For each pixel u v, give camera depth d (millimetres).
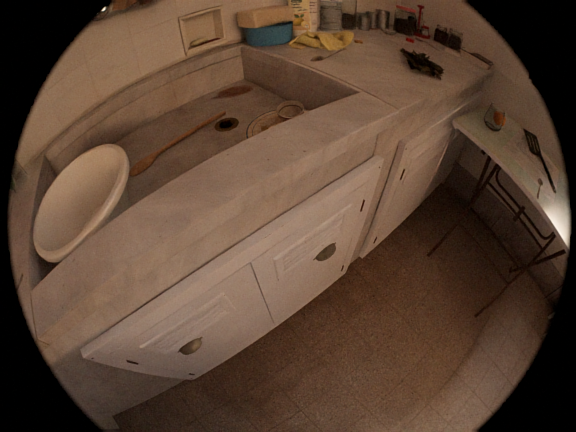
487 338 925
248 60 693
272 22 607
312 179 472
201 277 409
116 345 355
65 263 251
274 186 337
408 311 1082
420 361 931
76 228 421
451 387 819
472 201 1000
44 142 455
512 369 766
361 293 1155
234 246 442
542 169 586
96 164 420
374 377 918
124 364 414
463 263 1197
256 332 834
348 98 435
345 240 761
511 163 587
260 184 317
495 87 821
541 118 649
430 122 662
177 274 395
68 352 294
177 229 279
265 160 337
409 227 1352
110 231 280
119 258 258
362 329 1054
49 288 226
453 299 1087
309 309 1124
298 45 643
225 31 646
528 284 1047
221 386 917
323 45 615
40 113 388
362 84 473
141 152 578
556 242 817
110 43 433
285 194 449
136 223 286
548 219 462
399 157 637
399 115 427
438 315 1051
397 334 1024
